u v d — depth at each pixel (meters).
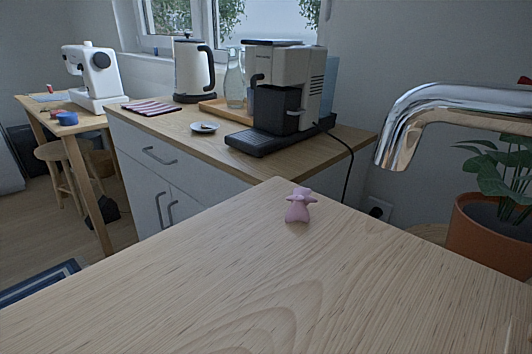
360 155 0.759
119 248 1.557
